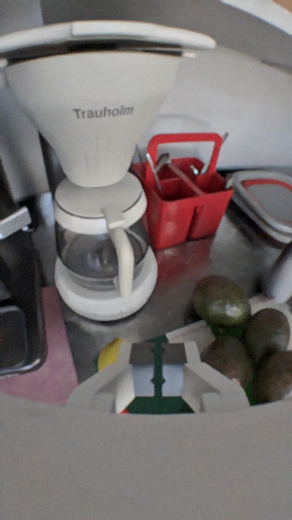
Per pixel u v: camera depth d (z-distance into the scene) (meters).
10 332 0.245
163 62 0.108
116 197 0.218
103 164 0.175
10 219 0.183
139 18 0.156
